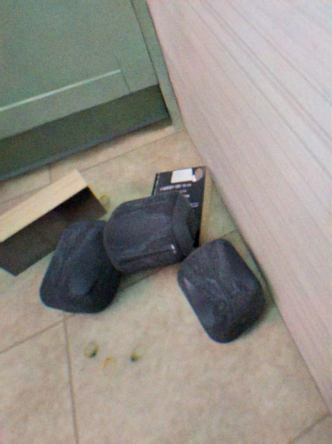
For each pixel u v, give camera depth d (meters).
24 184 0.814
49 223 0.650
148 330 0.588
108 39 0.703
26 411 0.520
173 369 0.548
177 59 0.611
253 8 0.226
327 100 0.182
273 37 0.214
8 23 0.615
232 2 0.257
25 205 0.641
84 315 0.609
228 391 0.525
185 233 0.574
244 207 0.539
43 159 0.849
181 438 0.491
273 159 0.307
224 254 0.575
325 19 0.157
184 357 0.558
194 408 0.513
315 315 0.376
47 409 0.520
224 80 0.363
